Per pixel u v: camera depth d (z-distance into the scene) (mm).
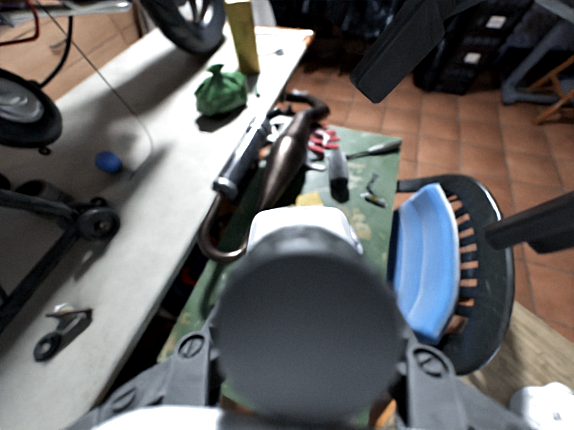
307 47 882
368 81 102
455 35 1551
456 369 334
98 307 404
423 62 1765
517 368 407
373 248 492
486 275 367
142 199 524
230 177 451
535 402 361
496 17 1389
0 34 986
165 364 72
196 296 461
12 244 481
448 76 1764
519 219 65
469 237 433
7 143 365
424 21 86
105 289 420
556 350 417
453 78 1733
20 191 477
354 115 1778
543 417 340
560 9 74
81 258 455
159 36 971
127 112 702
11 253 470
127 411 60
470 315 361
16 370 362
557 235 64
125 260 448
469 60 1608
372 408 877
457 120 1679
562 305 1023
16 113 347
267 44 881
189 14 1263
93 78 819
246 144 496
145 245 462
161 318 1067
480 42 1505
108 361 360
